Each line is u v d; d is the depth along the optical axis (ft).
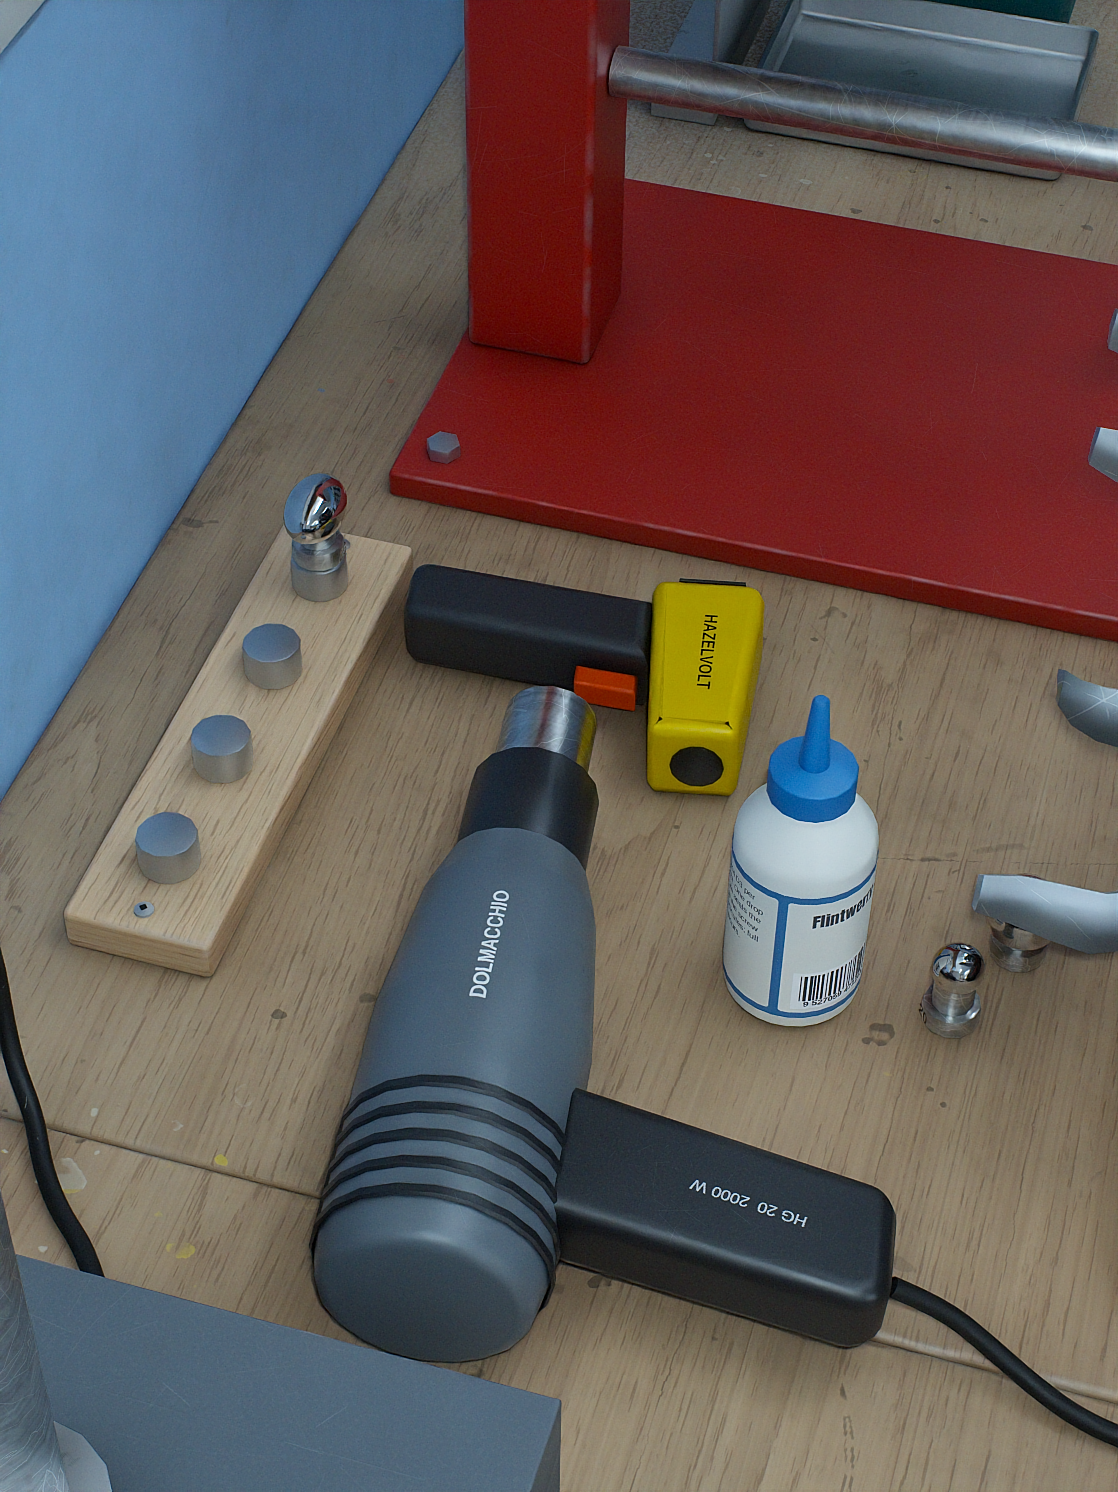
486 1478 2.449
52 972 3.411
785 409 4.148
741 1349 3.039
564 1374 3.014
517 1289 2.874
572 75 3.859
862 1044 3.345
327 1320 3.060
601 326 4.242
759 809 3.184
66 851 3.555
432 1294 2.896
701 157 4.710
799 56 4.926
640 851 3.566
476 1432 2.482
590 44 3.817
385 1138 2.923
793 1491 2.916
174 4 3.642
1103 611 3.835
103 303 3.625
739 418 4.131
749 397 4.168
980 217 4.592
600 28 3.822
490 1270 2.852
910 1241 3.143
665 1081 3.302
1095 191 4.651
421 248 4.512
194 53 3.747
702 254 4.430
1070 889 3.103
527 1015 3.051
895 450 4.082
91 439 3.685
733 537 3.938
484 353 4.238
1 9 3.048
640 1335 3.050
